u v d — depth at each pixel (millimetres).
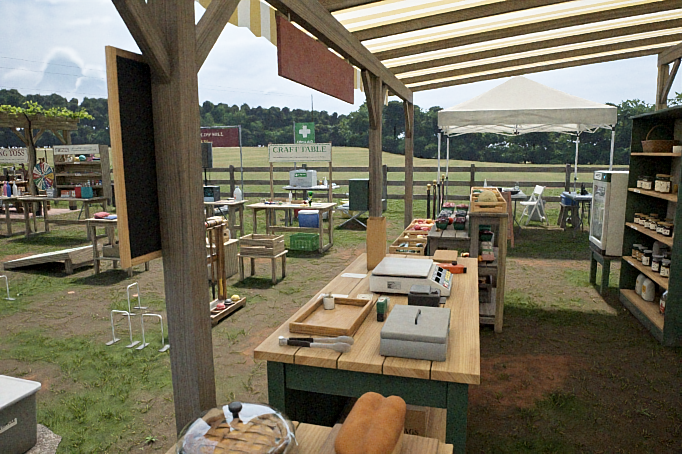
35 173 9004
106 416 2664
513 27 3473
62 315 4424
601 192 5183
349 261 6602
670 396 2799
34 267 6400
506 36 3496
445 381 1393
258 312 4494
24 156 9311
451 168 11960
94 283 5562
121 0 1037
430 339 1406
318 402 2014
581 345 3606
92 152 8567
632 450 2294
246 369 3289
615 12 3270
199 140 1308
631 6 3235
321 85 2431
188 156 1260
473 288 2170
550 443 2381
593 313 4323
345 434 910
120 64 1123
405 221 5946
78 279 5750
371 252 2524
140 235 1219
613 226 4720
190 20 1241
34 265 6521
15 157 9383
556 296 4863
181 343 1336
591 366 3242
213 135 12947
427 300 1804
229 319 4306
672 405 2696
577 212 8826
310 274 5908
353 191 3851
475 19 3130
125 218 1163
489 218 3781
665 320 3514
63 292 5190
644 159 4439
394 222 10279
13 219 9461
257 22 2338
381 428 923
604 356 3397
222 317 4258
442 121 7809
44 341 3785
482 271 3863
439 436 2072
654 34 4260
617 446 2333
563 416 2628
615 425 2519
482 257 3951
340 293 2123
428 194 7561
